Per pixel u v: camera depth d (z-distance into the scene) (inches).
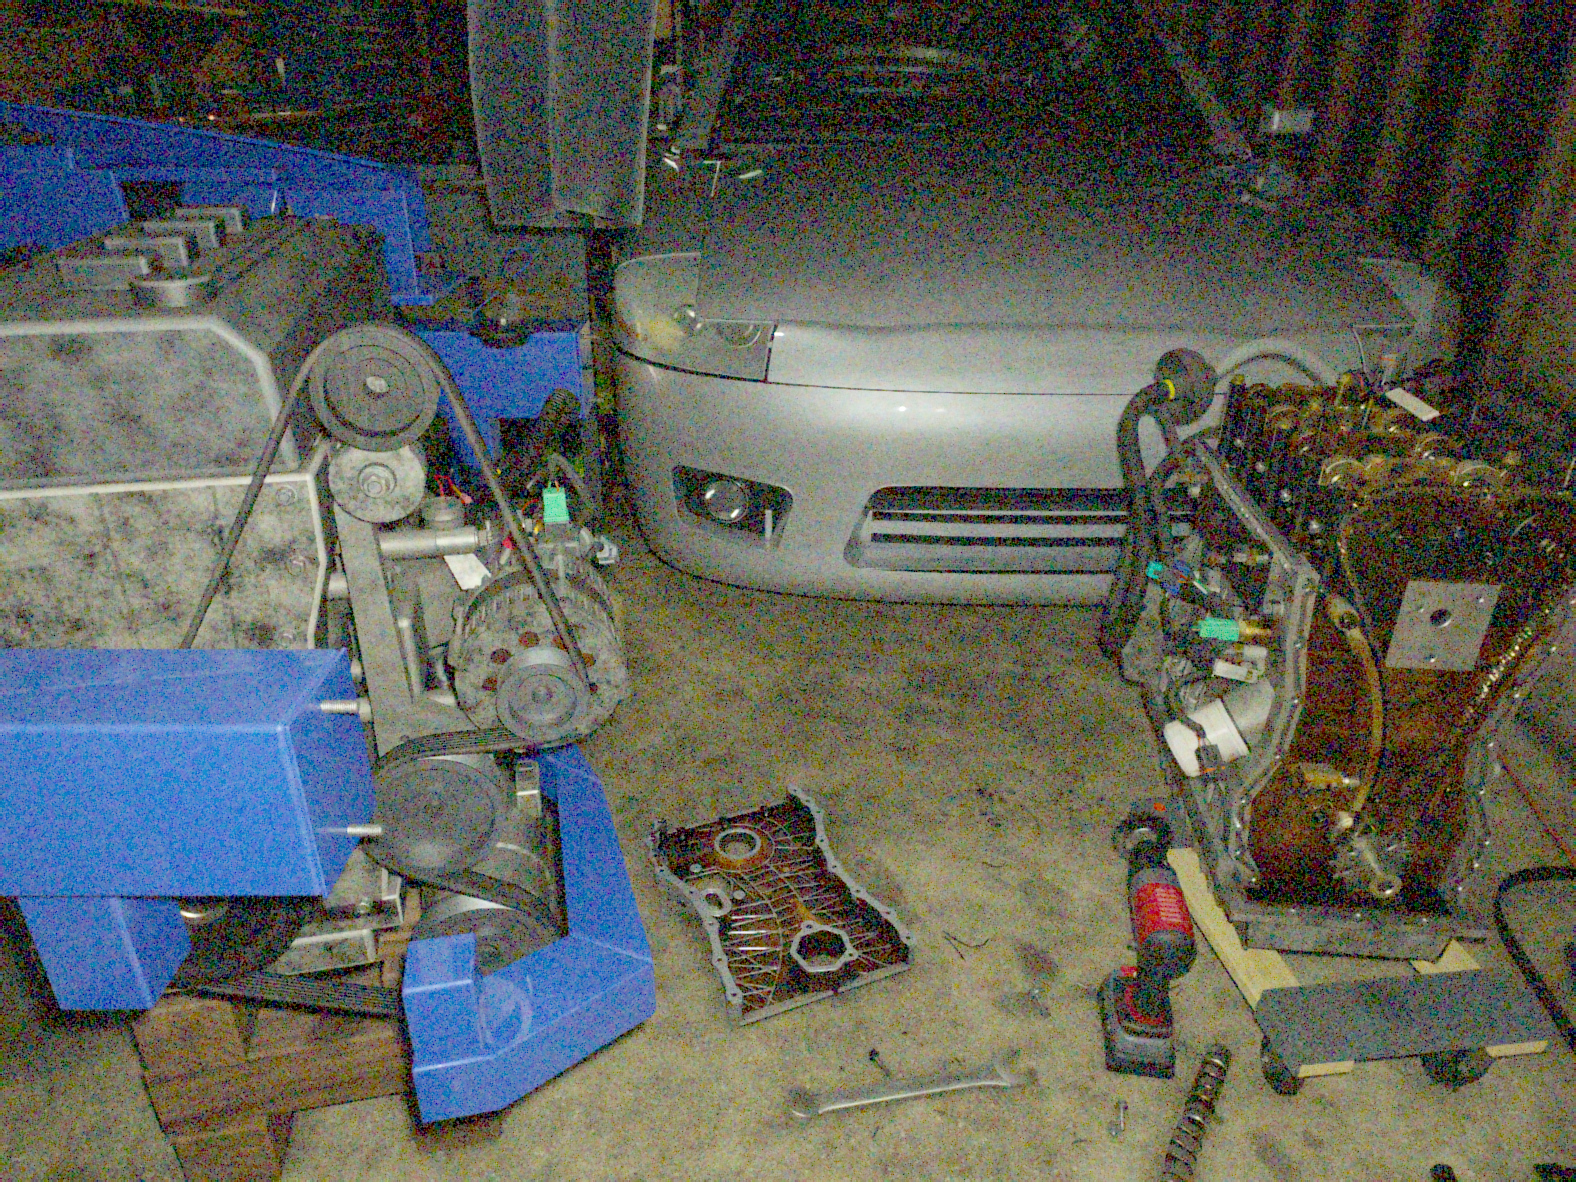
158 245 32.27
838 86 157.76
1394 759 45.63
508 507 29.02
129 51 156.71
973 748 75.66
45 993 54.94
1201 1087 49.34
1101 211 87.13
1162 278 76.77
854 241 82.79
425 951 29.51
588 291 90.49
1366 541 39.72
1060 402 72.34
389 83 213.56
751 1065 51.42
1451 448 46.94
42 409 26.60
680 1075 50.87
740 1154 47.20
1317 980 56.62
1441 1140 48.19
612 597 54.08
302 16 187.09
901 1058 51.88
